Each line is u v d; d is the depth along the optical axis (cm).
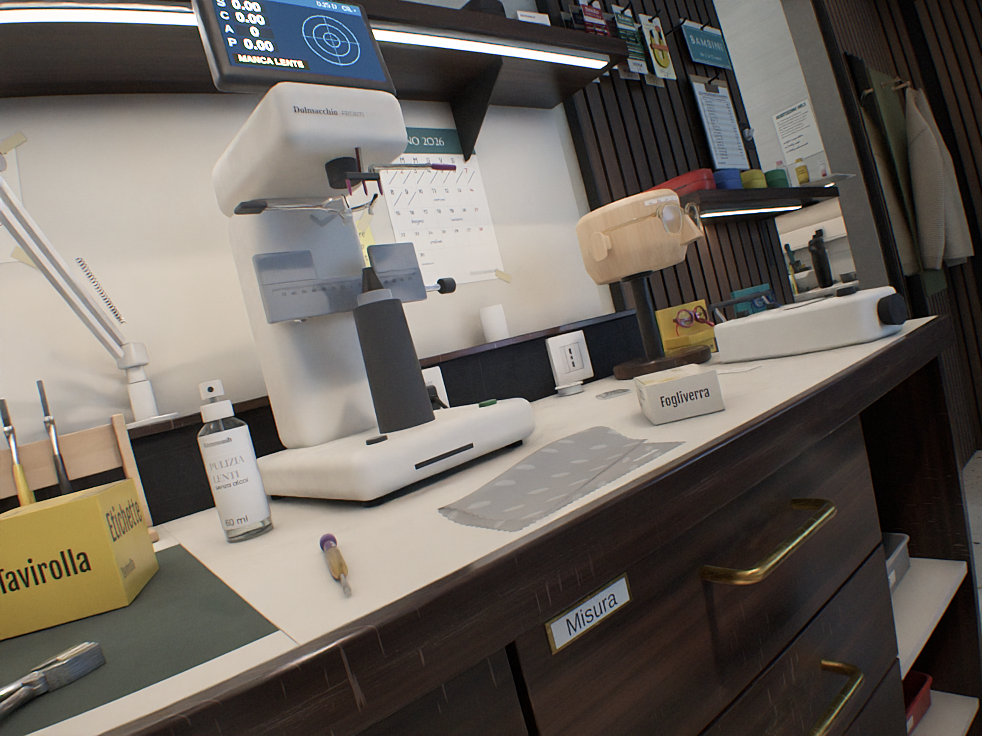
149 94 74.3
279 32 54.6
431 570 28.4
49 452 52.0
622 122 129.2
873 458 82.8
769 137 311.2
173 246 74.4
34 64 60.2
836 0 224.3
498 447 54.1
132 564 36.4
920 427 76.9
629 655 34.5
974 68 224.1
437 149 100.5
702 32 149.7
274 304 53.1
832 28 215.2
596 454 43.4
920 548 79.6
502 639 27.1
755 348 76.1
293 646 23.1
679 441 42.3
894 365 58.6
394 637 24.1
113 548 34.0
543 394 97.3
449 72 92.3
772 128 308.8
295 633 24.5
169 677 22.5
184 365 73.6
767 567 37.2
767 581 43.7
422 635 24.8
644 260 89.6
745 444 40.5
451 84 96.7
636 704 34.3
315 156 52.2
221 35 50.5
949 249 227.7
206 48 50.5
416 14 75.7
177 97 76.5
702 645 38.5
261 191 57.2
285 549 39.4
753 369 69.3
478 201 104.3
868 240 219.4
